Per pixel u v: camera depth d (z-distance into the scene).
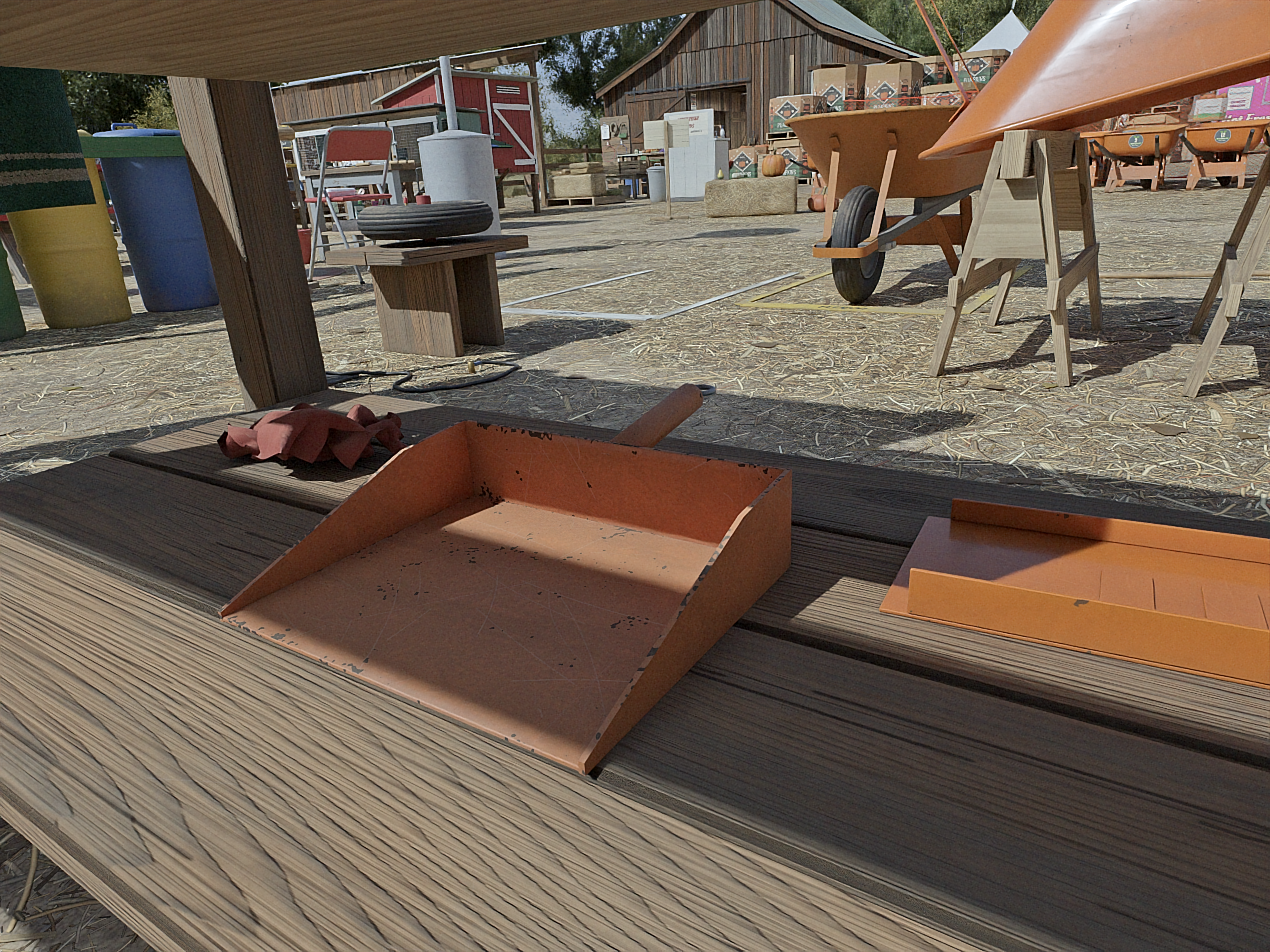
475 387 2.056
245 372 0.920
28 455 1.712
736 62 21.314
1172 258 3.575
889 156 2.717
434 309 2.388
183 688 0.387
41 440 1.816
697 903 0.258
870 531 0.508
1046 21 1.698
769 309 2.909
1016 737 0.323
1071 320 2.430
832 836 0.281
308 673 0.393
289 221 0.884
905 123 2.630
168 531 0.571
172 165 3.592
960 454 1.406
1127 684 0.350
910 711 0.342
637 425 0.538
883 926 0.247
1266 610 0.394
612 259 4.894
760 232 6.196
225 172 0.821
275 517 0.585
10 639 0.440
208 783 0.324
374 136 4.351
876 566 0.464
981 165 3.033
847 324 2.565
